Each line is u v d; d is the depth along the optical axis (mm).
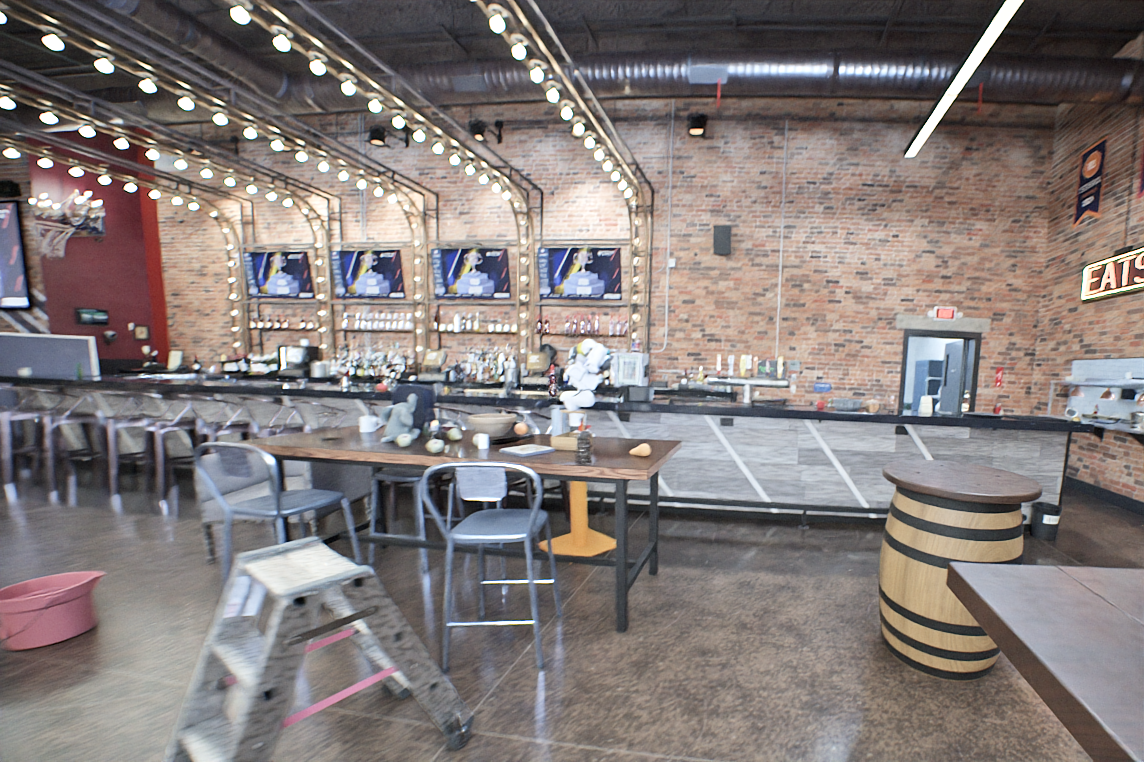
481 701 1701
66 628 1816
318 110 4880
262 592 1275
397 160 6938
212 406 4417
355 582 1225
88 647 1788
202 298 7514
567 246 6879
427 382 6538
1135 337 4705
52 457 3742
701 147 6585
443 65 4503
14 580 2254
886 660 2084
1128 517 4435
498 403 3912
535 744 1517
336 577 1150
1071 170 5821
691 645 2162
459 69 4488
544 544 3270
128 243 7235
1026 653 510
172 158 7034
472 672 1864
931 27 4773
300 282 6969
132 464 4399
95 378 4487
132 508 3460
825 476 4022
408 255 7126
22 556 2526
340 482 3008
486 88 4555
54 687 1552
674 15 4869
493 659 1961
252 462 2851
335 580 1145
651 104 6554
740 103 6463
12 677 1577
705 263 6802
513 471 2090
